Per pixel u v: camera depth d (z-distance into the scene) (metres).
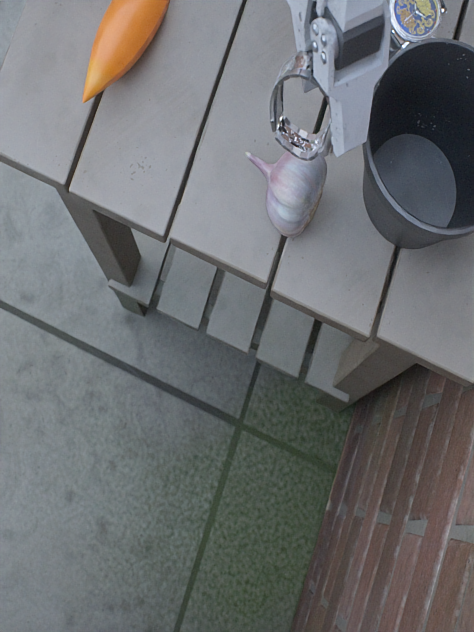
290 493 1.331
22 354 1.359
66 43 0.643
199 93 0.638
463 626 0.508
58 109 0.635
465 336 0.612
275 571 1.311
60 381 1.353
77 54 0.642
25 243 1.387
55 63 0.640
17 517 1.318
